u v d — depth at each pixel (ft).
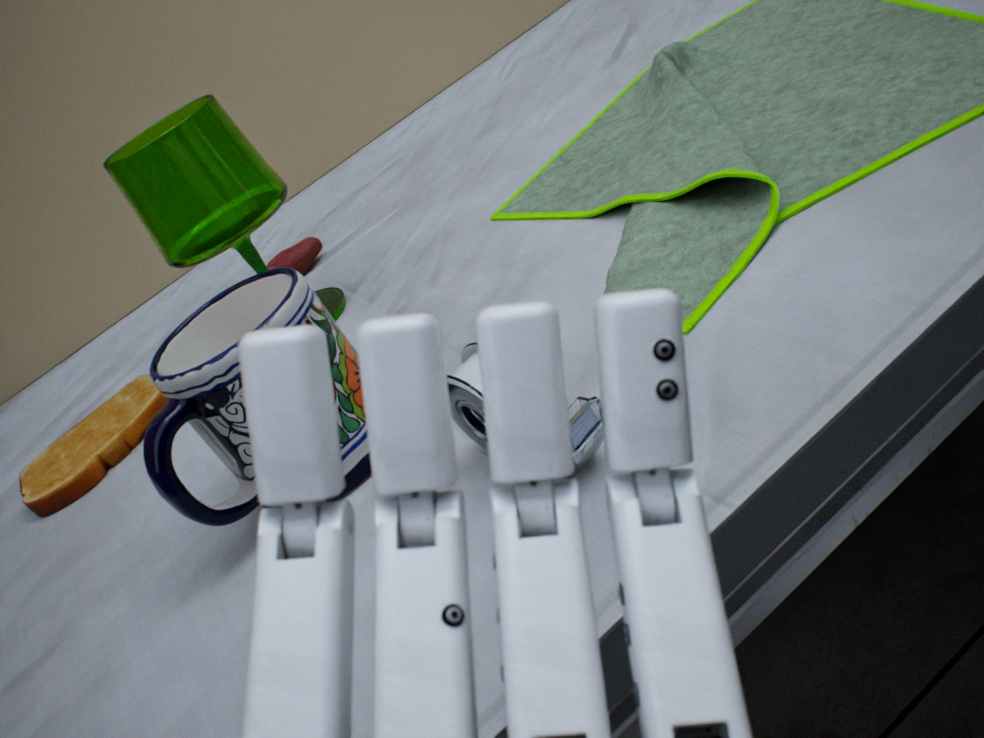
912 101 1.421
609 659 0.914
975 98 1.342
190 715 1.116
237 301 1.426
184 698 1.148
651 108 1.922
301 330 0.459
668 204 1.522
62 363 2.749
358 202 2.545
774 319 1.168
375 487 0.469
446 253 1.911
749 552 0.975
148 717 1.154
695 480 0.465
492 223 1.917
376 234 2.242
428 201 2.245
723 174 1.401
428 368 0.455
